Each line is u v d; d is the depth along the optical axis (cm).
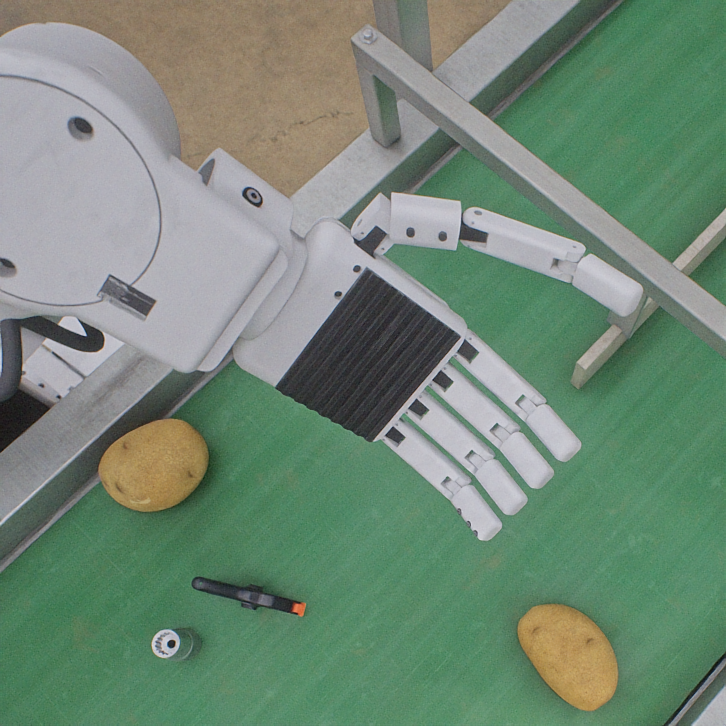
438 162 83.0
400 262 79.4
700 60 85.4
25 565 71.8
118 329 26.0
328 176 76.2
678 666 69.5
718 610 70.7
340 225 32.5
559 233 80.2
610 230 60.6
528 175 61.8
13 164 22.0
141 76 27.5
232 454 74.4
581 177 81.8
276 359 32.9
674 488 73.5
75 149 22.2
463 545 72.2
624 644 70.0
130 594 71.1
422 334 33.8
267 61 184.9
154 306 25.8
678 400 75.7
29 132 21.6
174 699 68.9
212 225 24.7
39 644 70.0
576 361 76.7
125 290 25.2
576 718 68.4
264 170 177.6
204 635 70.2
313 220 75.0
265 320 30.4
